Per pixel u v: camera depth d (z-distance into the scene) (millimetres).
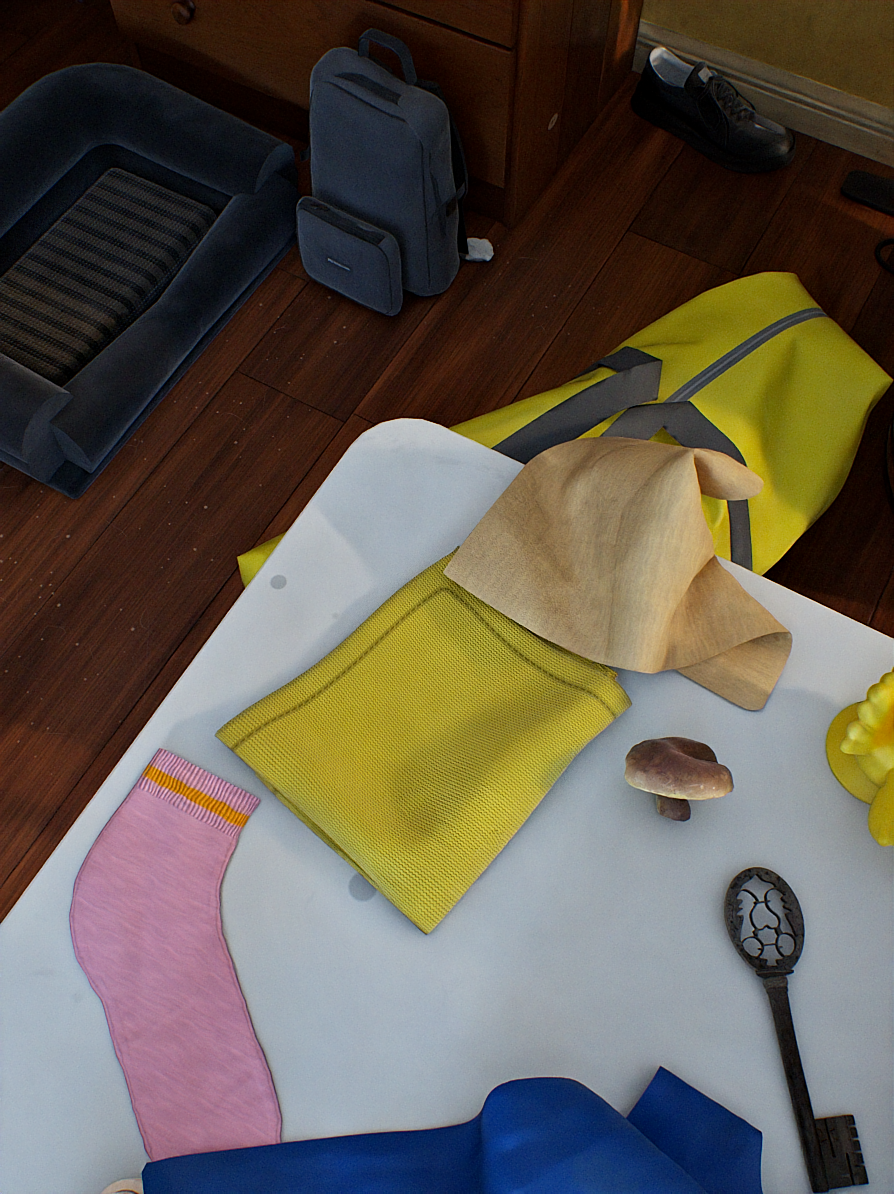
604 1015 512
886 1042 505
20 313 1558
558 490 639
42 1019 512
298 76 1667
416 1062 503
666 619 554
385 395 1588
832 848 547
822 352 1201
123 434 1530
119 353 1498
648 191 1770
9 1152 486
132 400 1500
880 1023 509
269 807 558
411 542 627
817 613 606
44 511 1502
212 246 1588
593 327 1643
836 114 1771
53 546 1477
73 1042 507
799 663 592
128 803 557
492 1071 501
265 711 573
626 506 575
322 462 1536
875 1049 504
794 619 604
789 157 1756
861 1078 499
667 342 1241
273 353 1624
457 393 1589
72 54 1932
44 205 1653
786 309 1224
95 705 1374
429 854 526
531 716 562
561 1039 507
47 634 1418
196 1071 500
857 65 1699
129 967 521
